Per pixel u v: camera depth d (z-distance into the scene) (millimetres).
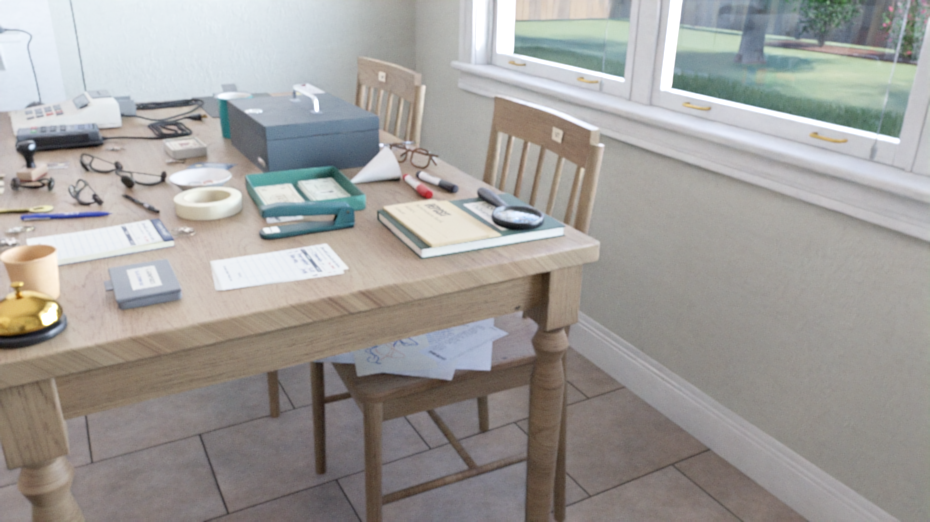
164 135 1735
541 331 1223
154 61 2568
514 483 1756
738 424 1805
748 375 1757
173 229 1152
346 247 1112
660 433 1953
